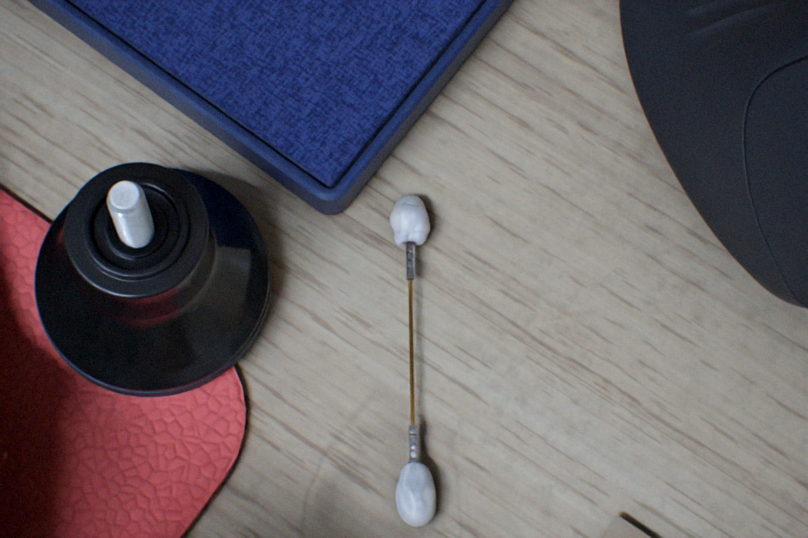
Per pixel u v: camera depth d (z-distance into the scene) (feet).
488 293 1.393
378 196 1.417
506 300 1.392
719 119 1.350
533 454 1.353
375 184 1.421
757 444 1.360
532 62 1.459
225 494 1.336
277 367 1.369
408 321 1.384
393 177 1.423
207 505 1.333
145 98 1.439
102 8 1.420
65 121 1.431
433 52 1.416
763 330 1.390
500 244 1.407
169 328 1.299
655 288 1.399
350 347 1.376
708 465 1.354
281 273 1.394
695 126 1.374
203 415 1.346
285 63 1.409
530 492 1.343
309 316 1.383
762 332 1.389
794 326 1.392
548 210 1.417
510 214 1.415
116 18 1.418
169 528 1.317
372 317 1.384
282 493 1.337
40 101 1.436
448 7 1.429
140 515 1.320
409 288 1.377
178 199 1.257
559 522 1.336
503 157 1.431
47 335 1.343
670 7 1.420
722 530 1.338
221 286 1.315
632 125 1.443
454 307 1.389
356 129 1.392
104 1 1.422
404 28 1.422
